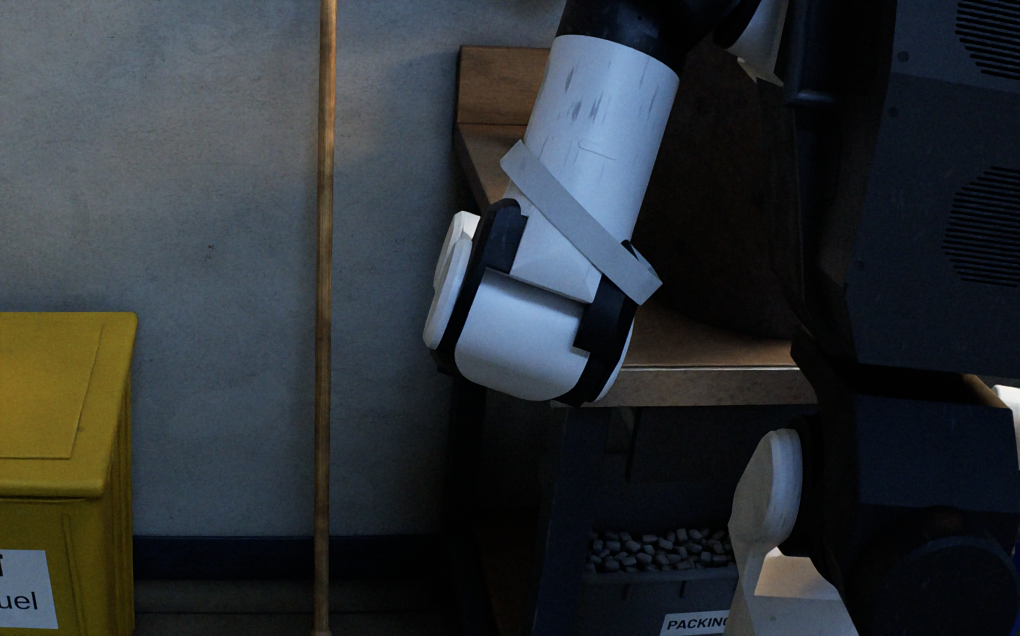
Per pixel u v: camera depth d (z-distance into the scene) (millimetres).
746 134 1169
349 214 1915
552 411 2124
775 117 811
